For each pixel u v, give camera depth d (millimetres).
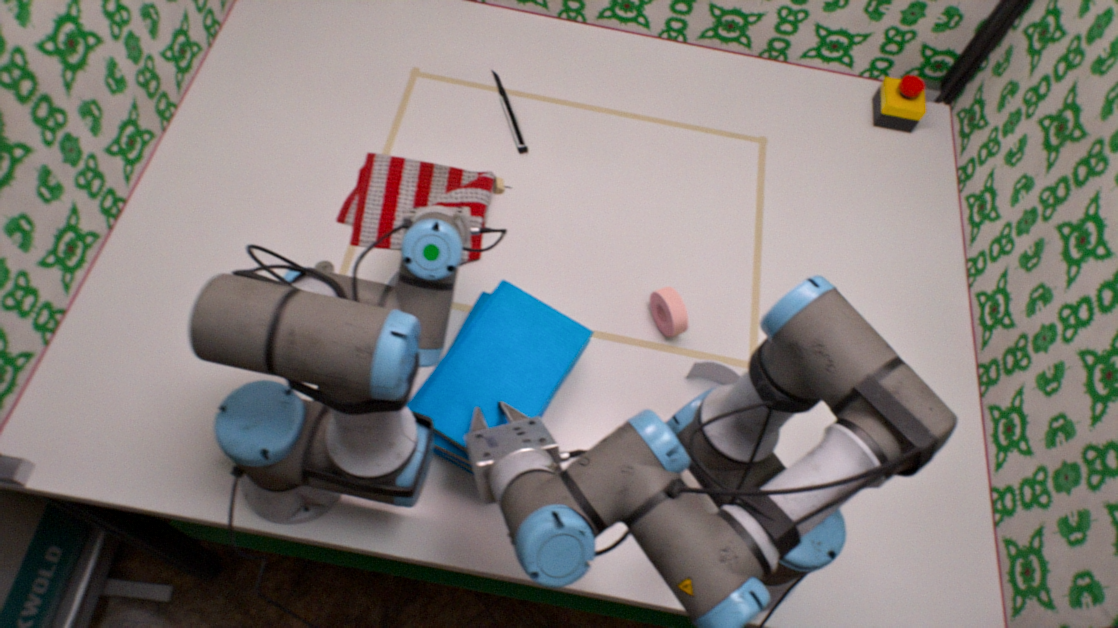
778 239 1234
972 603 994
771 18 1344
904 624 974
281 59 1307
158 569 1650
